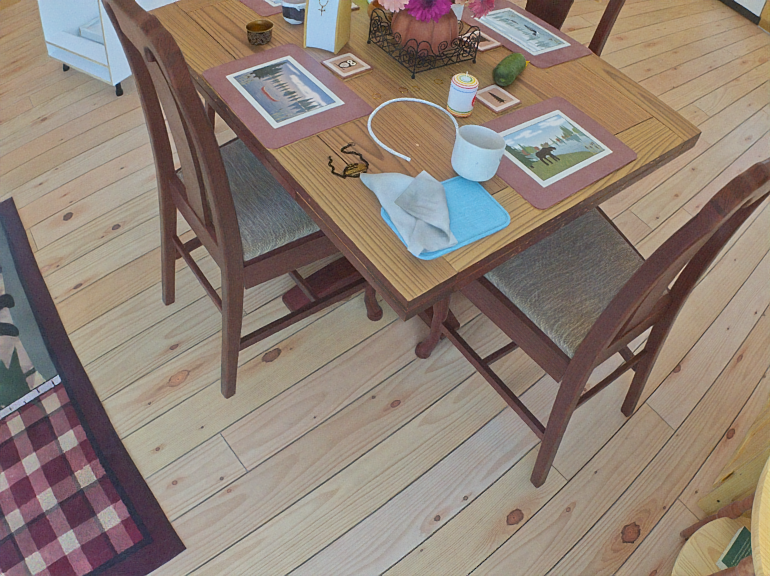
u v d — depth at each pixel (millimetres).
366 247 908
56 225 1828
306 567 1310
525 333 1273
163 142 1296
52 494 1284
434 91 1191
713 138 2688
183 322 1672
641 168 1145
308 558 1325
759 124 2907
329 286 1730
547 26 1464
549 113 1191
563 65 1346
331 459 1489
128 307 1675
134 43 887
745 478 1321
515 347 1556
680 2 3938
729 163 2575
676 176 2419
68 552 1204
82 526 1254
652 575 1376
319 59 1222
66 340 1561
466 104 1117
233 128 1111
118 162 2047
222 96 1097
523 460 1551
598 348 1100
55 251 1761
